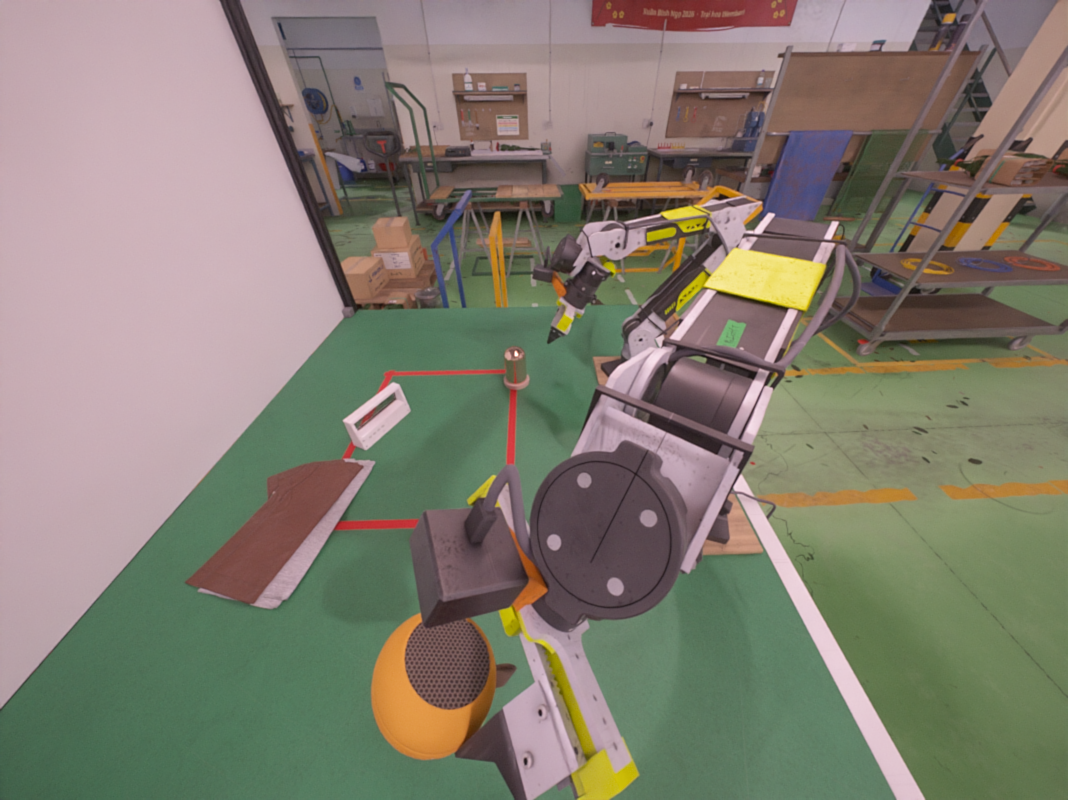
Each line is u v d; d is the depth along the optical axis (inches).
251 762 15.55
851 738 15.97
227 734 16.25
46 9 19.23
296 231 38.92
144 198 23.83
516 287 135.93
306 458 28.91
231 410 30.15
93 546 20.67
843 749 15.70
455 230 197.88
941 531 57.84
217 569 21.59
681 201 211.27
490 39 179.18
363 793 14.82
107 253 21.69
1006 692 42.11
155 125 24.64
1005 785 36.42
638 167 194.11
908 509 60.99
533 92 193.20
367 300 114.88
